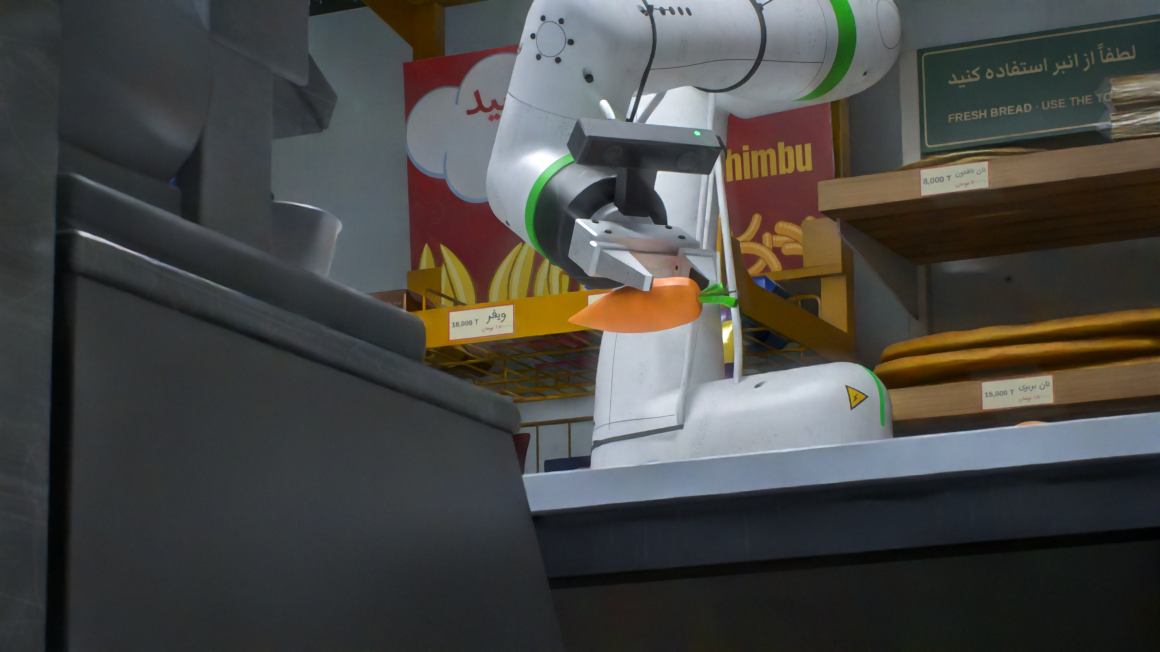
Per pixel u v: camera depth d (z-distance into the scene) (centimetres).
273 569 143.3
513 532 165.8
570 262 260.3
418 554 156.0
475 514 162.1
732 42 280.9
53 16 130.5
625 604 237.7
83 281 131.8
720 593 232.5
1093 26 391.4
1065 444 181.6
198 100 153.1
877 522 187.0
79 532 129.6
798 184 388.1
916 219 373.0
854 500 187.9
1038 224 375.9
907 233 379.5
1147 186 359.4
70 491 129.4
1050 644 265.6
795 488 188.8
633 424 297.3
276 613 143.1
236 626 139.9
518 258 403.7
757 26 283.7
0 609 122.8
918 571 222.8
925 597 236.0
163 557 135.1
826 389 286.4
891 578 226.0
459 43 437.6
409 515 155.6
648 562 193.2
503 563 164.4
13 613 123.6
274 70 162.1
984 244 385.1
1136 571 224.3
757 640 260.2
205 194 154.3
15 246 126.3
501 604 163.6
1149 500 179.8
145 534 134.0
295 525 145.5
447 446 160.0
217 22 156.9
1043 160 358.2
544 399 400.4
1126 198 365.2
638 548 193.7
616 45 265.0
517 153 267.9
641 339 300.2
